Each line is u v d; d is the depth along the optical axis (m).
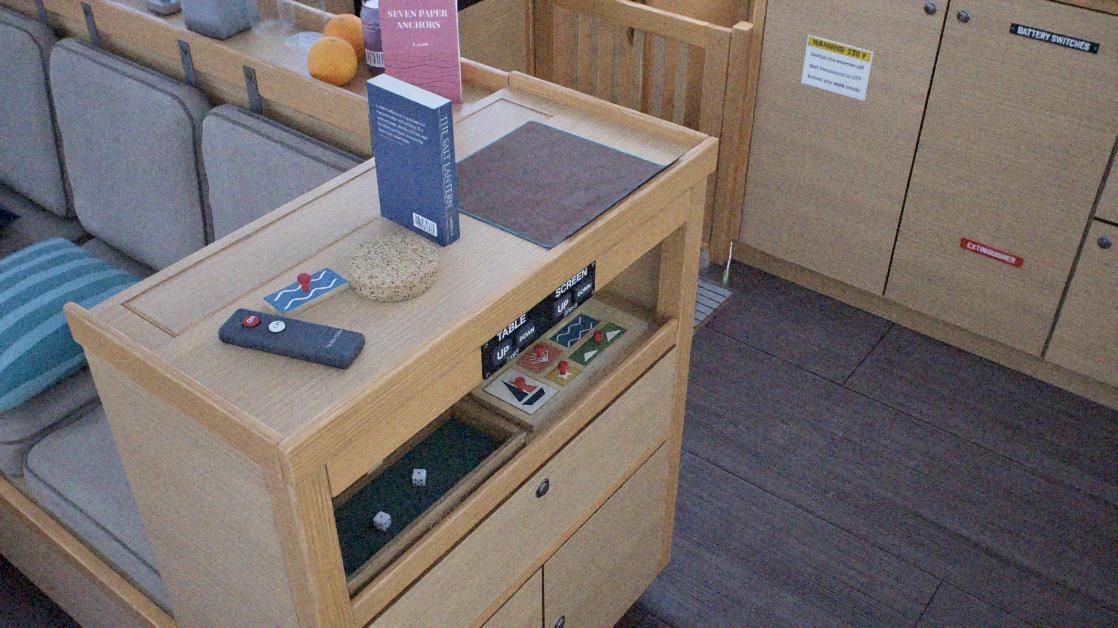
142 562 1.502
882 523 2.127
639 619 1.942
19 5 2.082
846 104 2.414
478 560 1.346
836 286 2.711
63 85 1.924
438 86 1.585
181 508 1.221
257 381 1.062
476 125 1.506
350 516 1.293
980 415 2.382
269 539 1.099
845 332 2.623
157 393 1.075
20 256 1.920
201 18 1.786
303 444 0.969
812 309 2.698
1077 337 2.336
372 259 1.192
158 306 1.163
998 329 2.448
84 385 1.786
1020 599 1.977
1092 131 2.106
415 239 1.225
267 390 1.051
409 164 1.223
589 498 1.551
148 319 1.144
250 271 1.217
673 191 1.378
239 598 1.247
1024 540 2.092
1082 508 2.159
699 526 2.121
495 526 1.349
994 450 2.293
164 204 1.853
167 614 1.517
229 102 1.782
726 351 2.563
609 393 1.478
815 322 2.655
